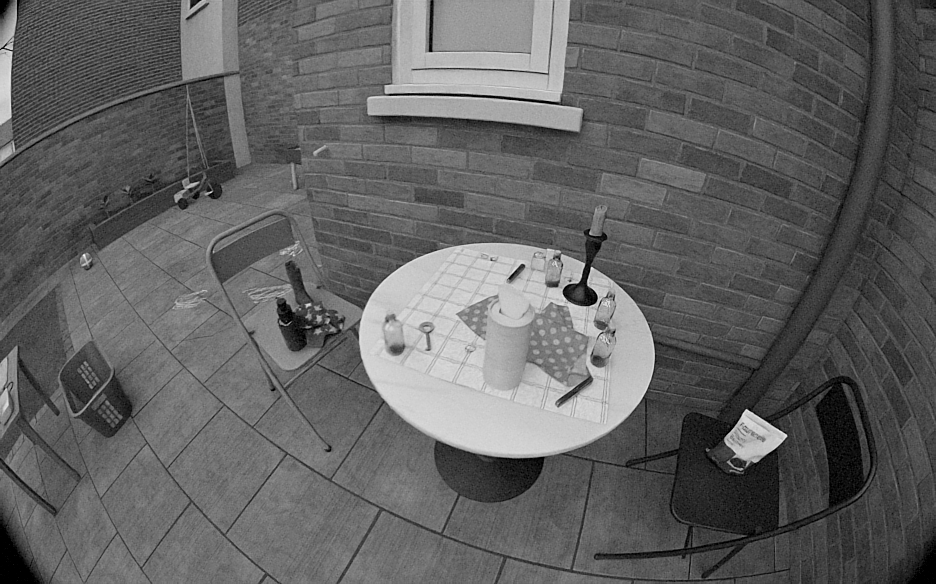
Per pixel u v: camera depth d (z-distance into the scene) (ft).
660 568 2.254
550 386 1.890
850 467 0.977
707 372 3.784
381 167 3.965
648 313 3.700
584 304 2.554
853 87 1.389
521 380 1.927
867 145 1.448
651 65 2.378
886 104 1.038
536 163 3.299
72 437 2.028
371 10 2.903
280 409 3.951
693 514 1.720
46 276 5.247
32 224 4.177
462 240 4.122
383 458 3.572
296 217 9.519
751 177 2.478
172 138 10.989
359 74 3.389
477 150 3.452
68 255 6.471
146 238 8.225
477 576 2.410
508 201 3.635
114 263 6.696
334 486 3.152
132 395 3.348
